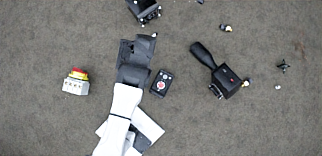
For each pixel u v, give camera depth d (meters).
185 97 0.897
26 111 0.899
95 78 0.905
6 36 0.923
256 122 0.886
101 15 0.922
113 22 0.919
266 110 0.889
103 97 0.900
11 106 0.901
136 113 0.881
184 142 0.885
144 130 0.877
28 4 0.932
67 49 0.914
